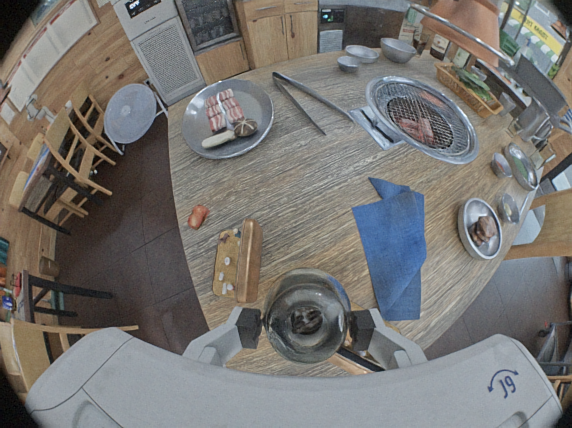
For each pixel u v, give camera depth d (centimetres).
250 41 118.9
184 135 33.6
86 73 82.0
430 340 19.6
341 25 128.9
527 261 80.3
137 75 127.7
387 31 144.0
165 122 149.2
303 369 19.7
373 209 27.3
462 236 23.6
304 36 130.9
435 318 20.7
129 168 130.3
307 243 26.1
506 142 33.8
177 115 39.8
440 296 21.9
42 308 44.4
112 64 97.9
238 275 18.2
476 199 24.7
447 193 28.0
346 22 126.7
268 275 24.7
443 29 15.9
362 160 31.1
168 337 80.7
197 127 36.7
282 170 30.9
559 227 19.6
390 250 24.6
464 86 35.9
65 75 62.2
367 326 8.1
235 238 25.3
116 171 131.3
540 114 22.6
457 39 15.3
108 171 133.1
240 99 39.5
